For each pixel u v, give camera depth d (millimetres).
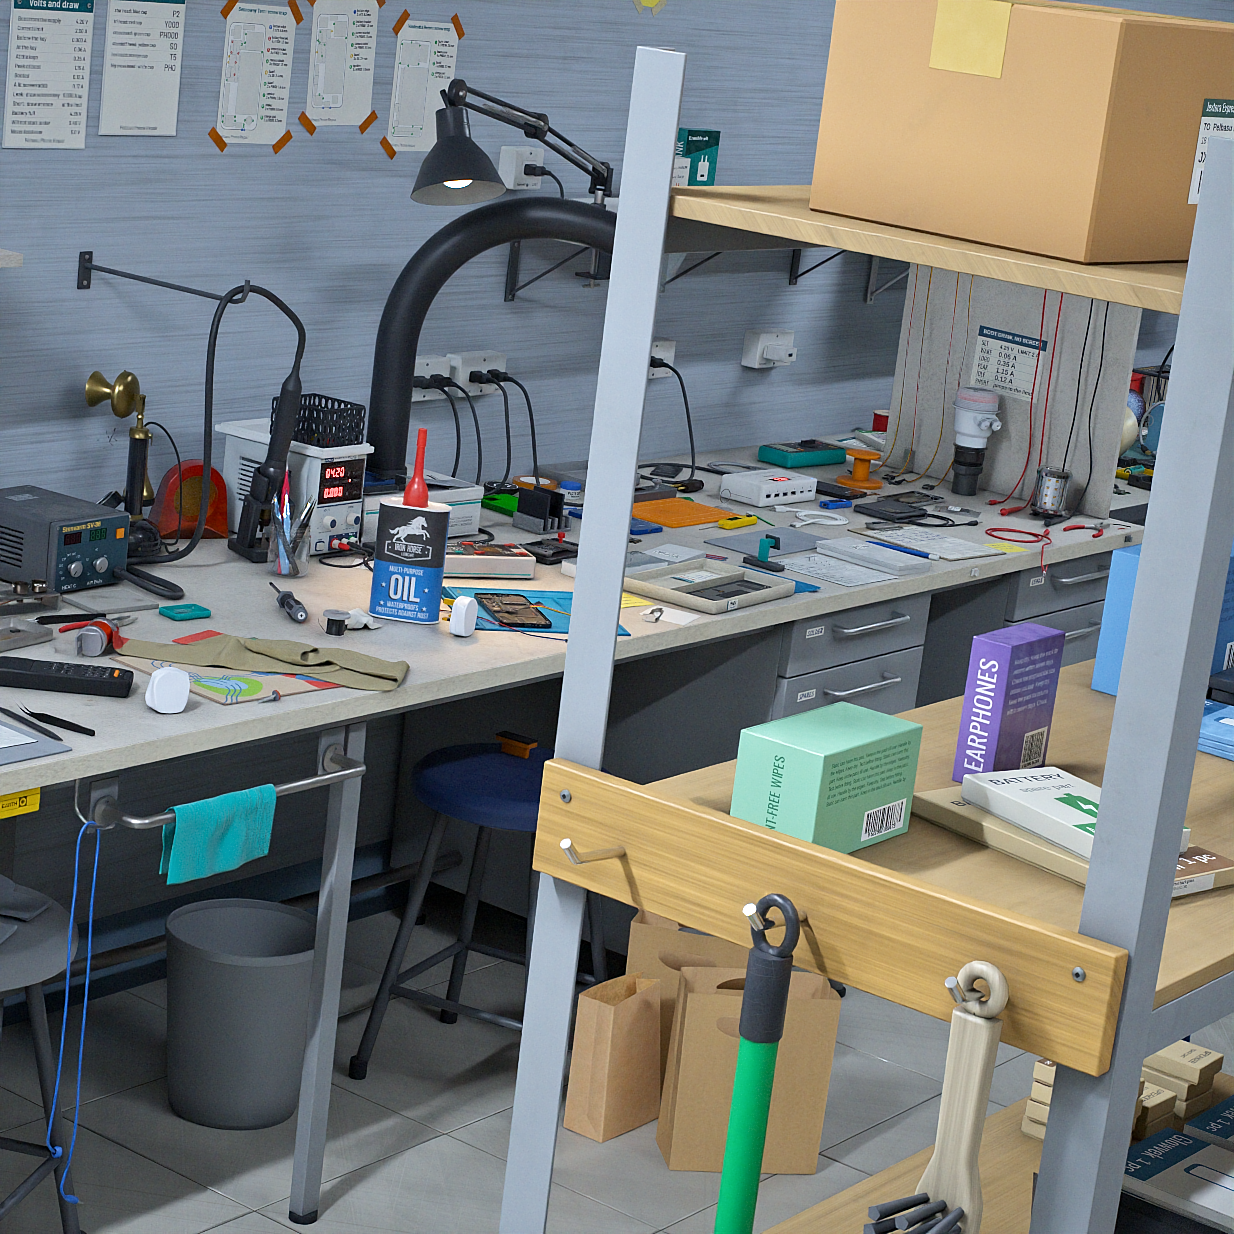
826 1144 4442
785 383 5840
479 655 3971
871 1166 4383
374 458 4585
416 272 4511
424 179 4270
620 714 4789
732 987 4339
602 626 1728
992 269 1544
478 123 4894
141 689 3620
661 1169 4284
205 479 4153
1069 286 1517
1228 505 1497
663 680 4726
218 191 4446
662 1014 4503
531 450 5226
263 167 4511
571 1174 4231
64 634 3826
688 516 5016
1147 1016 1572
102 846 4587
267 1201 4030
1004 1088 4744
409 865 4941
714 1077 4255
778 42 5536
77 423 4328
